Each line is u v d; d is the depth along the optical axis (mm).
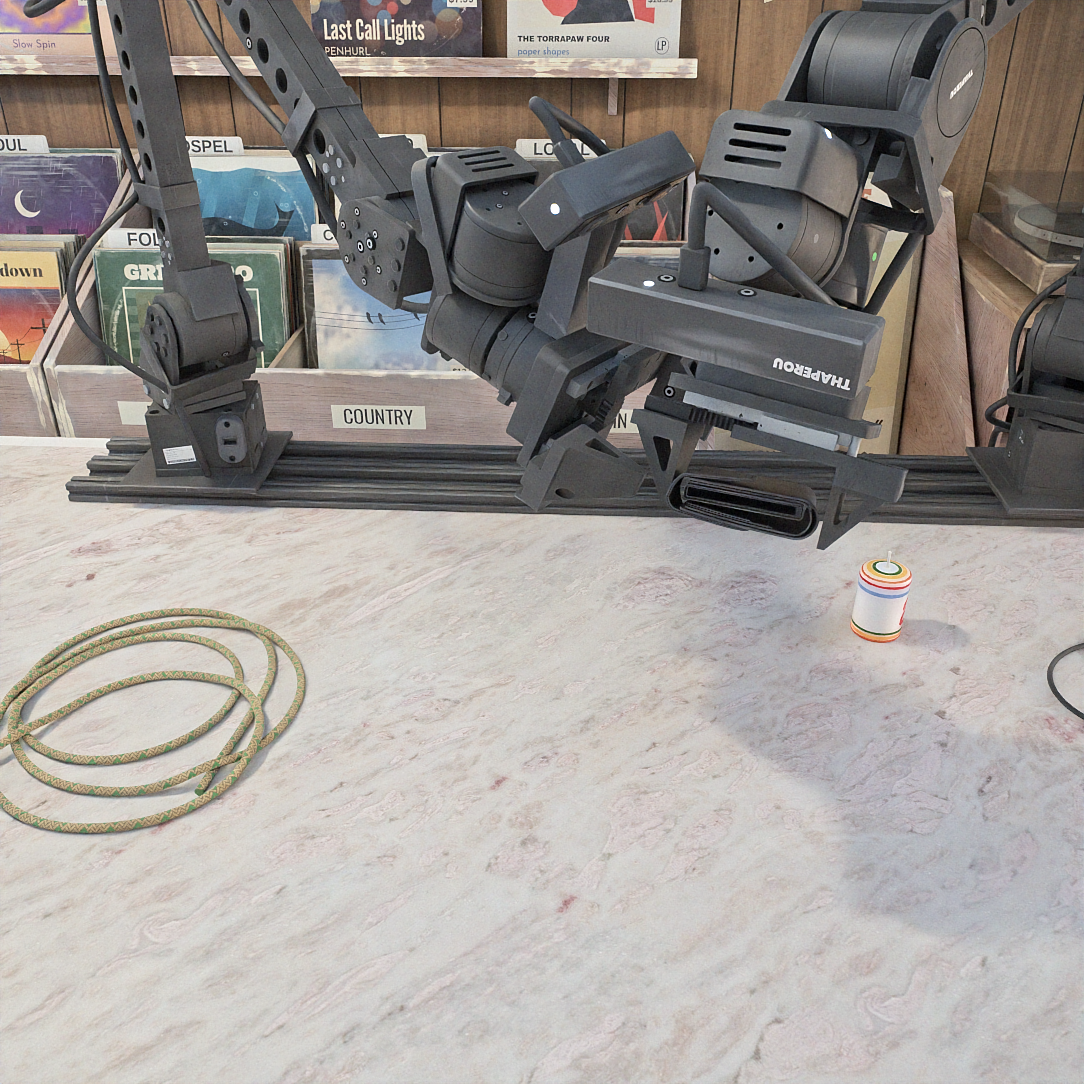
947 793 695
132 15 855
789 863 642
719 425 582
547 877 633
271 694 785
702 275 440
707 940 593
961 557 959
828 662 820
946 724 756
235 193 1971
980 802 688
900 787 700
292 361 1768
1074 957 583
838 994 563
